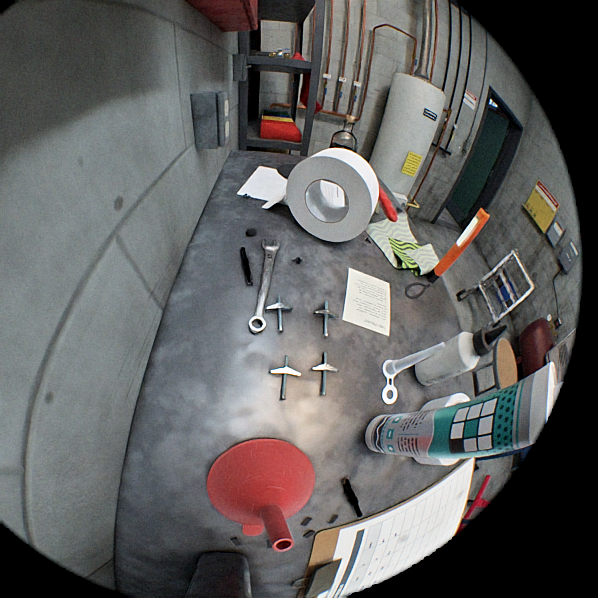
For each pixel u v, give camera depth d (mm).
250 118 1142
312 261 321
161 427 173
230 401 196
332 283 293
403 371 197
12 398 50
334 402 188
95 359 133
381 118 1227
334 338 239
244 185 475
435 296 266
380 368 206
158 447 158
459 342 129
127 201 165
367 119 1284
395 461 121
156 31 106
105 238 143
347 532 66
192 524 95
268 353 231
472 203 1580
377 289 282
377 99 1100
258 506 82
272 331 249
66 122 76
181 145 257
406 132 931
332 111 1279
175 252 300
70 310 109
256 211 406
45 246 86
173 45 146
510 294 592
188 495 122
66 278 105
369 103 1158
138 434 165
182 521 97
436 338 217
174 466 145
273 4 371
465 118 758
